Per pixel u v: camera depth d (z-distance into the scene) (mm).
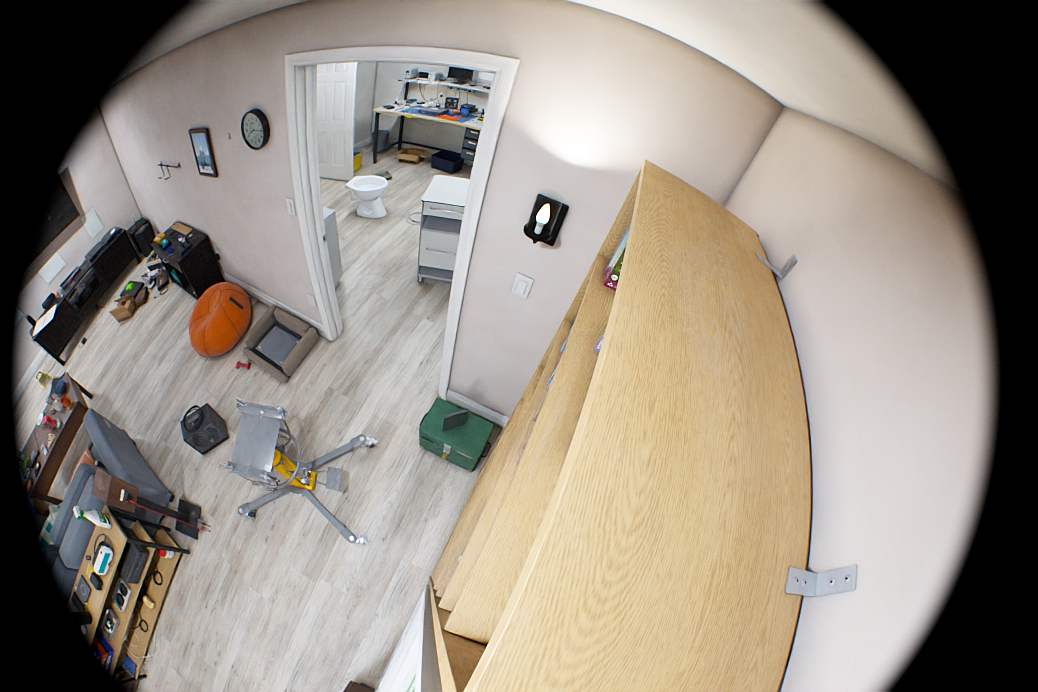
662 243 350
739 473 219
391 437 2205
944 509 72
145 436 1577
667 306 290
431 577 1690
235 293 2092
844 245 270
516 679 127
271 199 1434
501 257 1318
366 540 1760
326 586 1609
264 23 520
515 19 534
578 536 176
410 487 2073
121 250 1887
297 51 667
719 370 267
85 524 608
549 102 751
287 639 1324
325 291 2030
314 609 1502
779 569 181
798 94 267
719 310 314
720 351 280
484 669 128
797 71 180
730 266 380
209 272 2202
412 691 334
